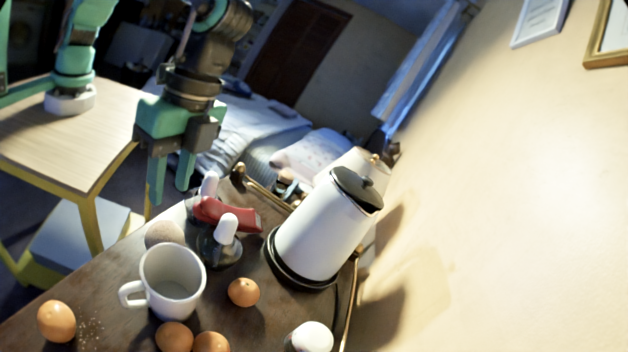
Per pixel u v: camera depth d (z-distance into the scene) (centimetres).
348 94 307.7
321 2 260.4
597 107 9.9
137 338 16.2
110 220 66.4
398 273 42.5
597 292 5.6
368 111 309.3
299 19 282.4
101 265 19.6
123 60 217.7
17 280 25.3
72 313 10.8
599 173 9.0
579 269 8.4
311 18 278.6
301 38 293.7
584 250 8.6
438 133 67.8
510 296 15.0
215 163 122.5
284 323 32.0
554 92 18.5
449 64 99.3
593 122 10.5
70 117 28.9
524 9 27.9
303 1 268.4
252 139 122.1
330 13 268.7
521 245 17.4
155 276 23.2
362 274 59.1
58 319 8.3
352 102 310.4
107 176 31.6
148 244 24.9
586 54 10.4
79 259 44.4
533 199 18.5
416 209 53.8
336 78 303.3
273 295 36.0
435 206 45.2
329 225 35.9
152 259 21.0
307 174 127.3
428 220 44.7
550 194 15.8
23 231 37.7
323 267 38.7
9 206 35.0
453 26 105.8
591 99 10.9
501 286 17.1
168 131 16.8
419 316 27.5
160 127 15.5
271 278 39.1
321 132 191.6
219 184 53.0
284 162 124.4
